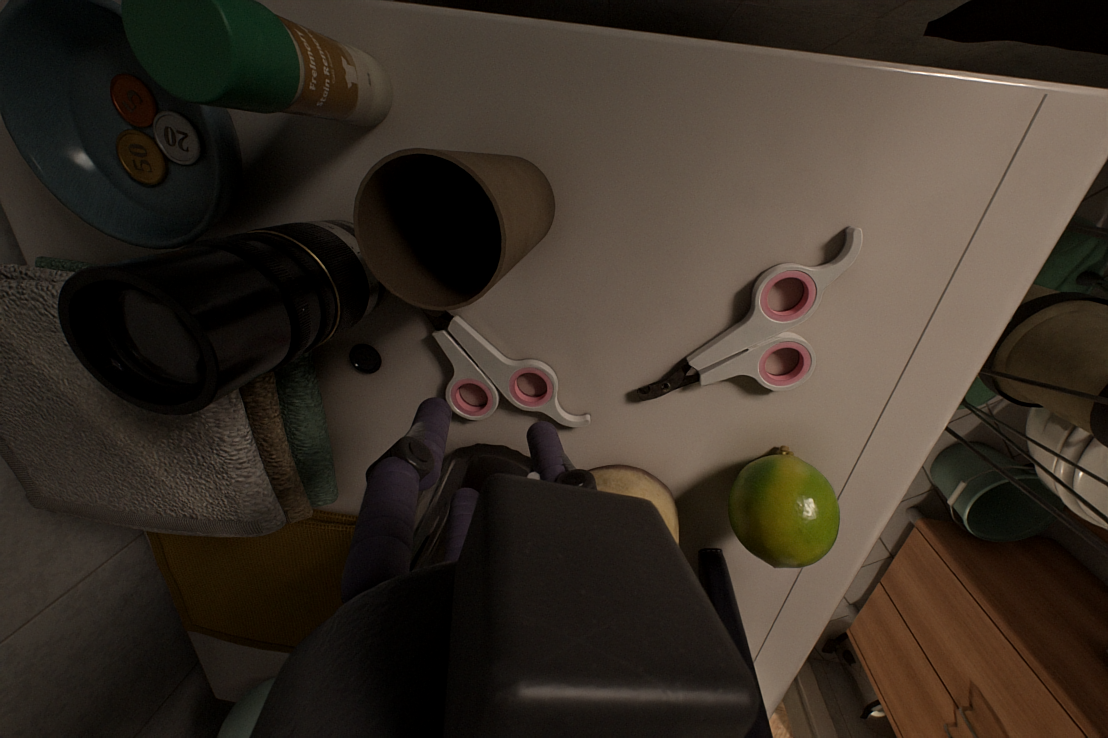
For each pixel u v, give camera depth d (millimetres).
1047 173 179
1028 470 1007
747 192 194
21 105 188
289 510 258
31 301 184
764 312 208
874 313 211
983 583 1009
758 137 184
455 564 79
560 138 192
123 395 132
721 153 188
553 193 202
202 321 120
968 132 176
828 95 175
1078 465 674
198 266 128
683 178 194
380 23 180
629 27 819
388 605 73
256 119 201
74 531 340
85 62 190
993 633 948
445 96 189
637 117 185
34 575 319
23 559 311
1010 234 190
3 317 190
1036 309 602
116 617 384
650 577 57
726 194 195
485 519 59
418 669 61
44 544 322
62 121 199
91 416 207
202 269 128
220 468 217
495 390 242
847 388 229
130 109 196
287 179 212
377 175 116
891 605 1245
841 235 197
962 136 177
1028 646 879
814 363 216
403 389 257
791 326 209
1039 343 588
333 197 213
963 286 201
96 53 188
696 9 684
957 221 190
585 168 196
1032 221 187
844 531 269
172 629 443
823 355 222
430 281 144
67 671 351
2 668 309
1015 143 176
